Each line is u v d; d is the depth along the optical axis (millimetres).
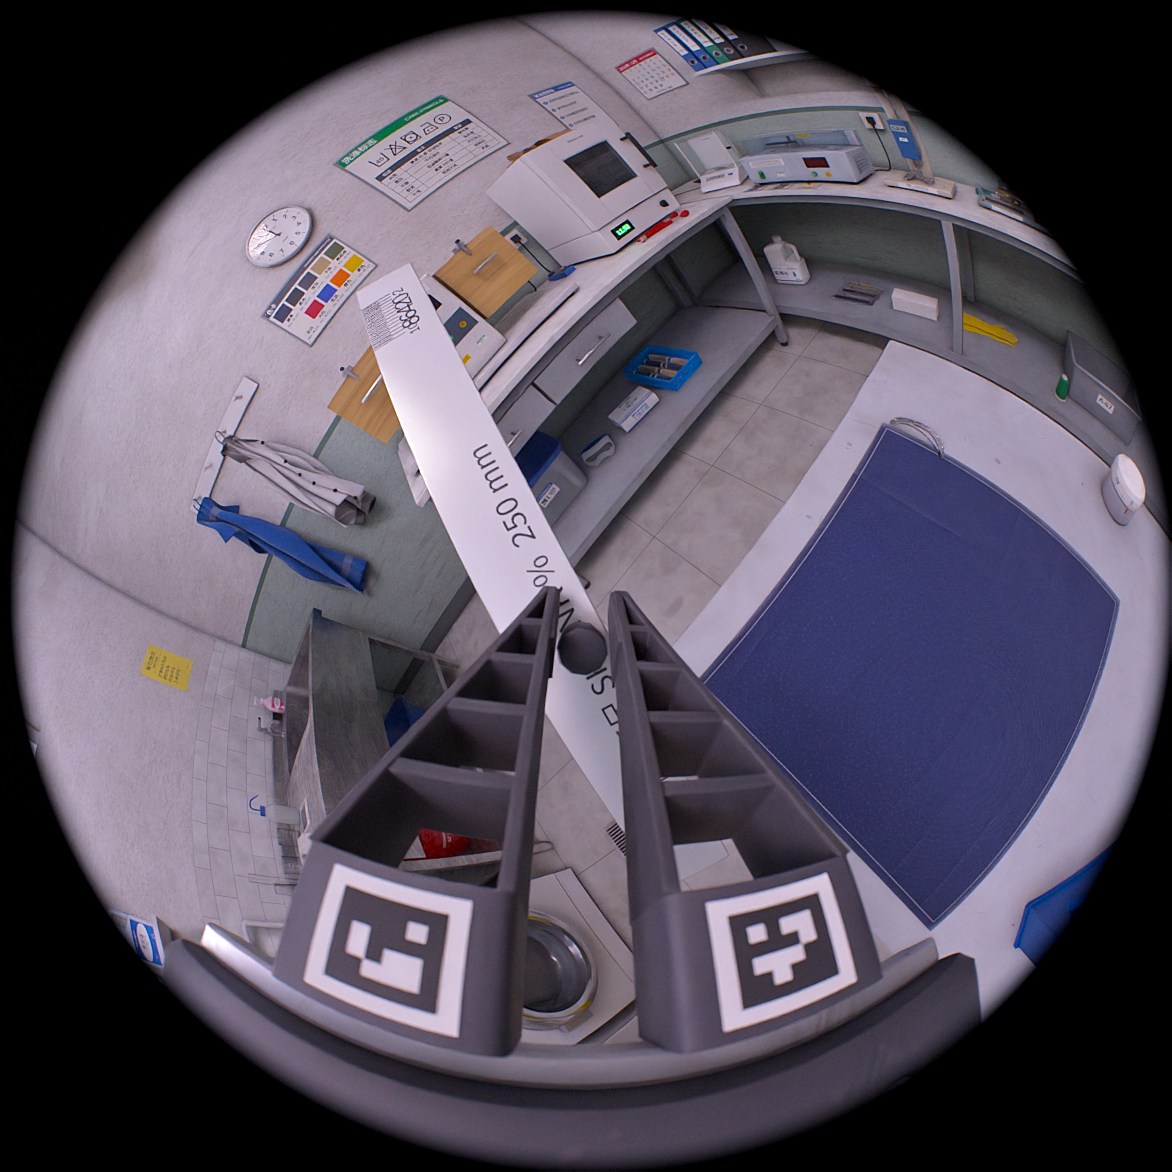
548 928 828
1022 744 134
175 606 1039
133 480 626
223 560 1166
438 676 1777
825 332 1305
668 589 1409
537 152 566
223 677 1178
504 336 1080
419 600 1982
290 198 430
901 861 173
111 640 577
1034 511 168
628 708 69
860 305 1002
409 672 2203
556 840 1285
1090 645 93
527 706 62
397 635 2016
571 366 1037
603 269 972
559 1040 438
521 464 1508
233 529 1044
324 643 1287
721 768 62
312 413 1144
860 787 229
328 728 987
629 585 1525
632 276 918
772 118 418
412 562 1834
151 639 844
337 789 828
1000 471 203
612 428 1632
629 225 904
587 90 519
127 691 574
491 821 51
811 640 305
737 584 372
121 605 711
